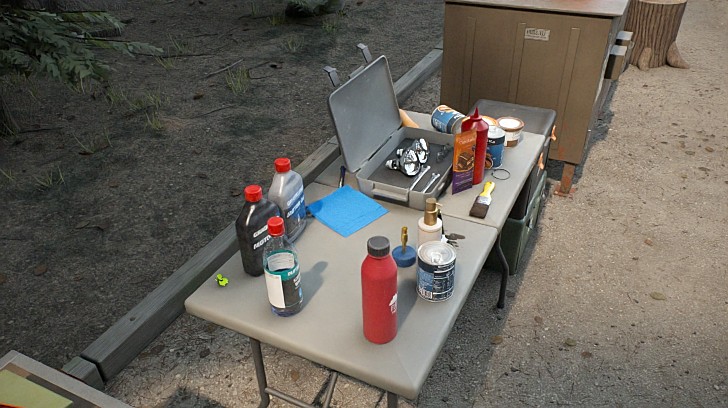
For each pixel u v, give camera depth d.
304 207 1.561
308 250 1.505
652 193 3.025
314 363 2.147
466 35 2.819
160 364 2.166
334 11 5.659
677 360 2.117
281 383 2.076
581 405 1.968
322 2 5.280
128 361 2.174
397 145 1.919
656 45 4.382
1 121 3.583
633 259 2.591
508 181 1.758
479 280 2.501
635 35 4.422
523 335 2.233
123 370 2.149
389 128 1.894
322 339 1.247
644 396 1.993
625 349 2.160
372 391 2.035
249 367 2.140
